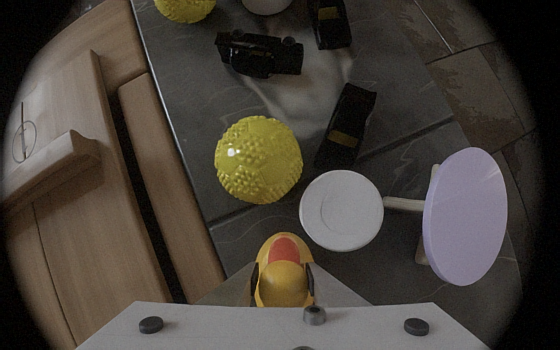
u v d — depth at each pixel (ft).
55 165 0.617
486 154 0.507
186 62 0.787
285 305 0.459
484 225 0.485
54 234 0.706
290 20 0.778
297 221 0.700
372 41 0.748
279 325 0.195
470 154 0.510
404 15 2.563
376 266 0.670
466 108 2.387
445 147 0.692
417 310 0.207
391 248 0.672
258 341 0.173
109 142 0.726
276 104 0.746
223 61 0.759
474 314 0.629
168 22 0.815
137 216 0.705
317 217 0.536
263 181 0.522
